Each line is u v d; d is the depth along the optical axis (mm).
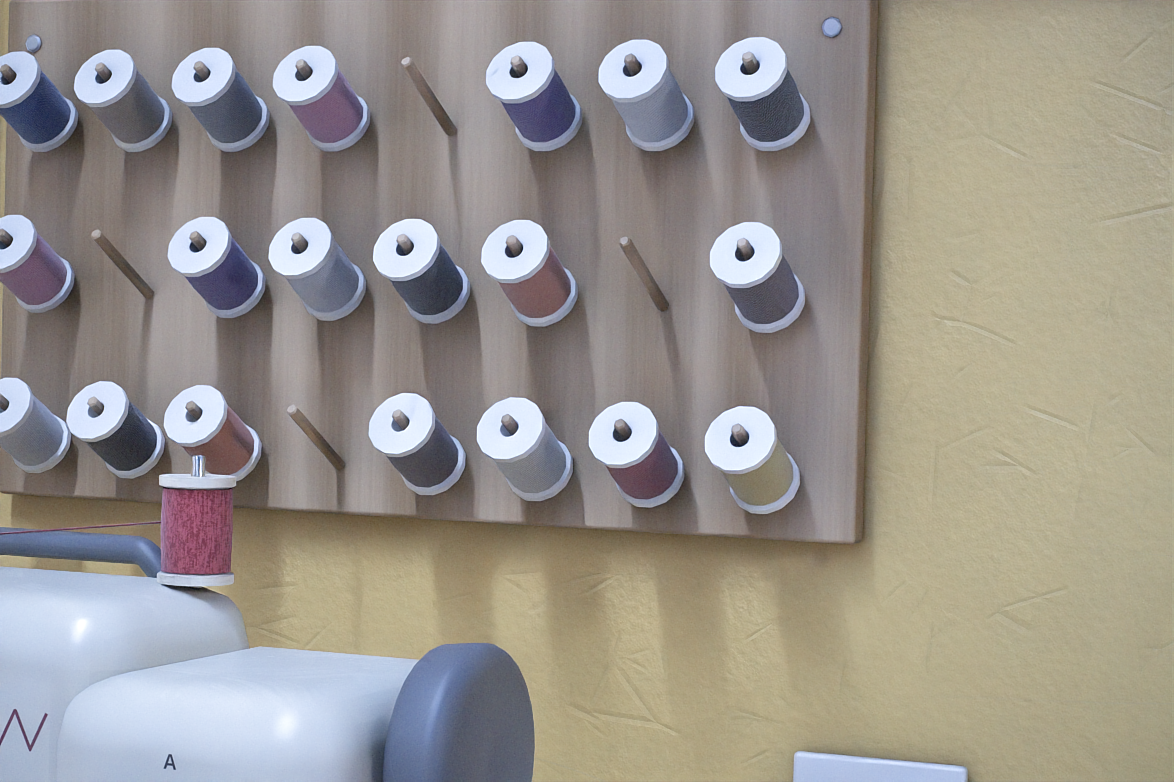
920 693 1035
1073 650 1011
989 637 1024
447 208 1098
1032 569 1017
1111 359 1004
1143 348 999
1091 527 1008
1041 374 1015
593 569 1089
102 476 1166
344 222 1117
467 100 1094
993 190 1021
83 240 1169
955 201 1027
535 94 1034
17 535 943
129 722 813
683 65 1056
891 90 1037
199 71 1095
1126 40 1000
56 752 838
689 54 1055
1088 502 1008
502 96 1037
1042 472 1015
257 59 1133
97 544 929
